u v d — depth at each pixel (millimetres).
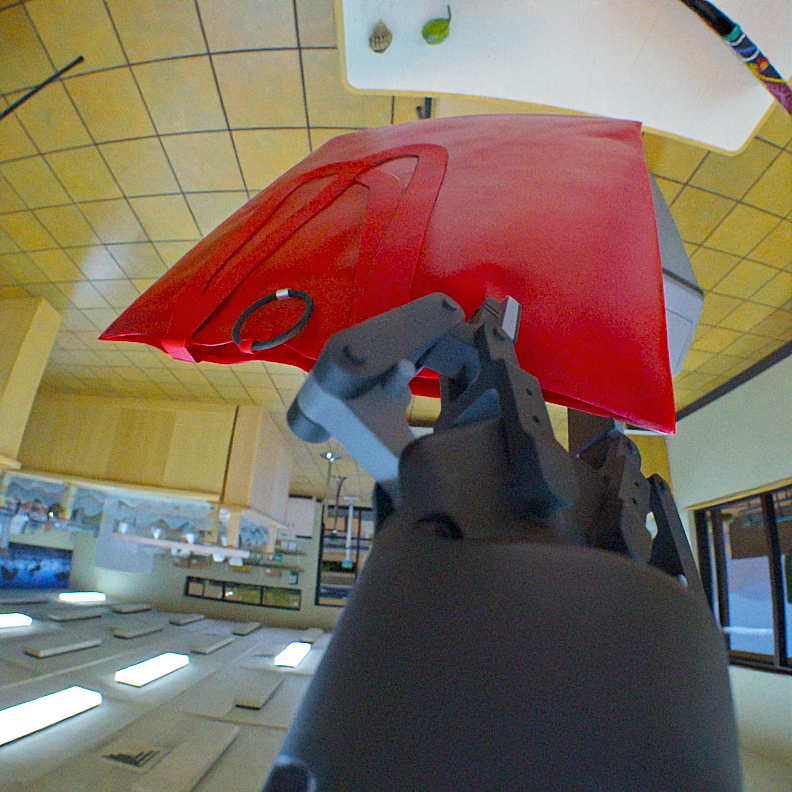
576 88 538
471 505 76
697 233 1624
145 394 3888
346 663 52
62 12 794
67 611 5539
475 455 85
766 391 2541
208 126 1299
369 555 76
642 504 102
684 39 420
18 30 799
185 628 6760
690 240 1674
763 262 1698
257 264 255
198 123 1282
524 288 179
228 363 225
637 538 85
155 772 1812
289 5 909
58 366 3297
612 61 482
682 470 3515
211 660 4868
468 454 84
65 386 3760
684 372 2909
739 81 453
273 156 1451
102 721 2428
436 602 51
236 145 1391
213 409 4001
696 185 1382
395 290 191
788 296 1894
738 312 2121
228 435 3925
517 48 490
